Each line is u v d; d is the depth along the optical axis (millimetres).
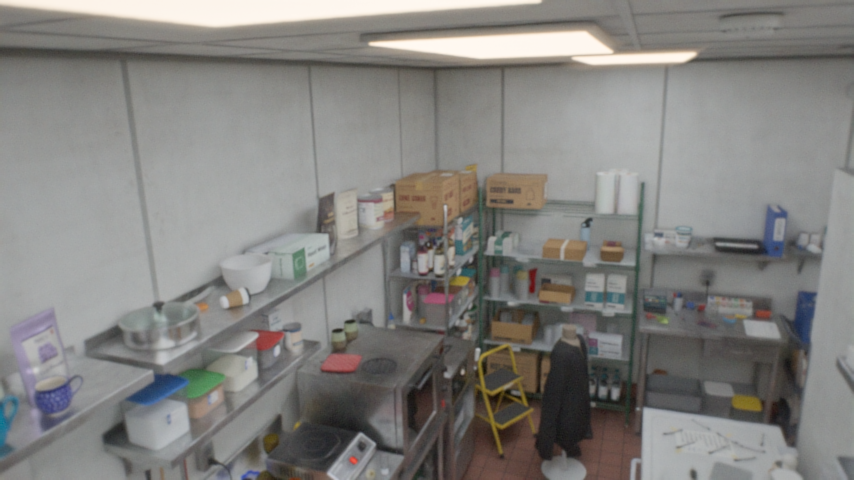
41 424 1499
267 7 828
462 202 4425
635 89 4410
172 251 2280
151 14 856
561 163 4733
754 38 2177
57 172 1804
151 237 2176
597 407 4867
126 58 2004
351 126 3603
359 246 3110
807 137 4091
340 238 3261
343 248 3080
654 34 1843
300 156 3091
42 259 1775
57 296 1829
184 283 2351
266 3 789
